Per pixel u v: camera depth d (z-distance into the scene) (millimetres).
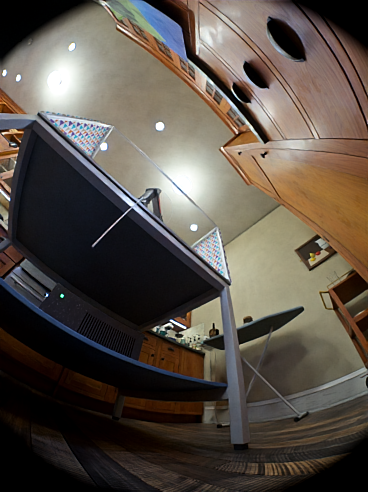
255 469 127
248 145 869
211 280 828
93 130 909
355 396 540
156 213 1134
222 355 1715
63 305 427
